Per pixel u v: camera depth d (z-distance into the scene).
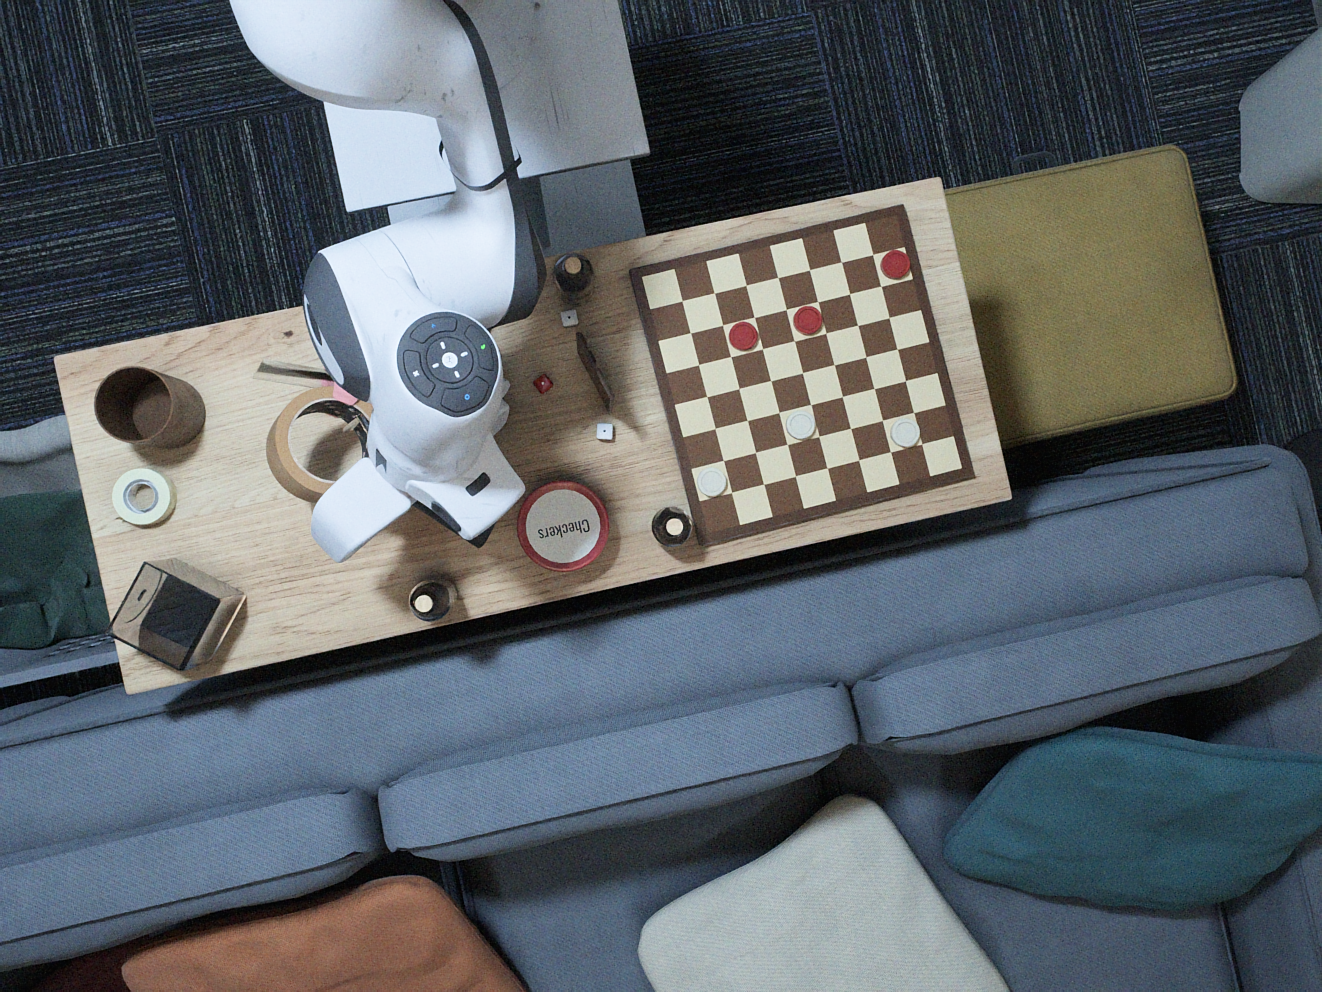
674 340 1.118
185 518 1.097
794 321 1.116
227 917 1.307
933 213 1.149
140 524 1.094
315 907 1.295
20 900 1.155
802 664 1.252
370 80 0.628
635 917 1.575
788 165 2.054
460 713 1.228
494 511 0.873
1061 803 1.353
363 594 1.106
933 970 1.490
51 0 1.981
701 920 1.501
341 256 0.771
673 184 2.041
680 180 2.042
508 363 1.119
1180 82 2.102
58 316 1.970
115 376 1.022
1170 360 1.659
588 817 1.208
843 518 1.136
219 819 1.180
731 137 2.049
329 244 2.001
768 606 1.251
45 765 1.200
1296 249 2.109
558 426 1.121
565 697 1.235
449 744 1.226
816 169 2.057
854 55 2.066
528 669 1.233
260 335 1.105
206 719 1.214
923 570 1.262
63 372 1.093
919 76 2.072
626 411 1.125
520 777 1.190
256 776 1.213
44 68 1.977
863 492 1.126
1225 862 1.402
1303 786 1.303
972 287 1.648
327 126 2.005
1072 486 1.565
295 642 1.101
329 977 1.318
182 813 1.208
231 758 1.212
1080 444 2.076
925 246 1.147
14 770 1.199
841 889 1.500
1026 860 1.443
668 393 1.116
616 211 2.021
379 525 0.893
